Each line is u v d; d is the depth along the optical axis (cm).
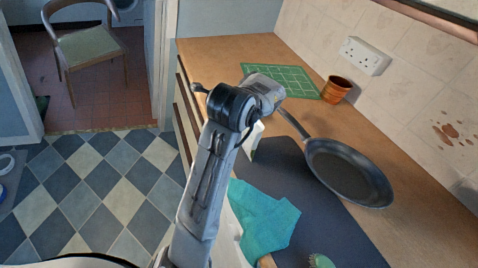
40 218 146.6
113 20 324.2
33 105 175.9
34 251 134.2
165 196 154.0
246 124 39.7
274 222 66.1
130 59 272.4
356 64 92.5
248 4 135.2
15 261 131.3
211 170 40.8
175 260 42.4
